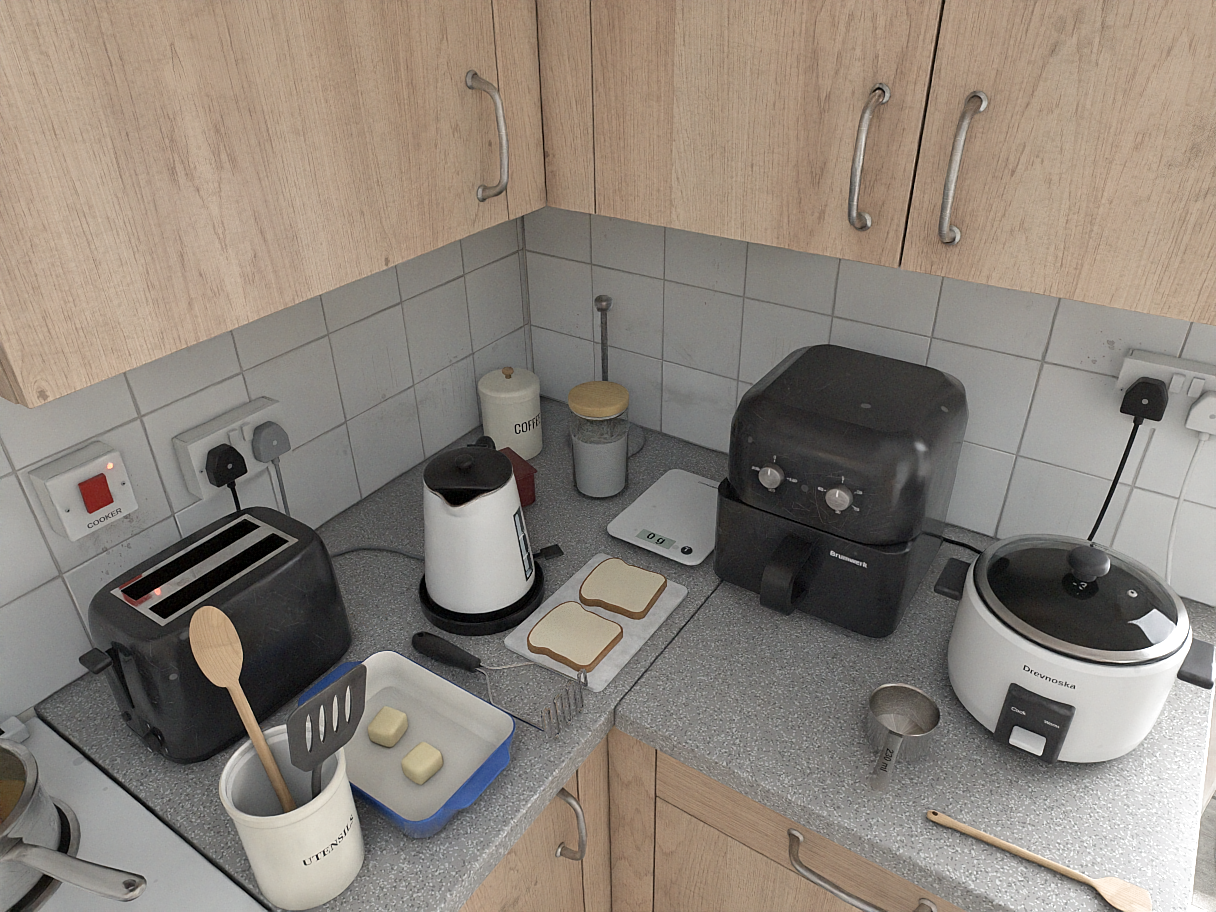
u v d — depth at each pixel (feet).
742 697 3.578
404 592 4.173
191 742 3.255
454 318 5.060
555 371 5.710
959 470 4.404
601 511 4.720
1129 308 2.706
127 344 2.428
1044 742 3.107
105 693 3.650
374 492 4.912
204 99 2.412
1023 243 2.794
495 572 3.814
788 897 3.661
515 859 3.476
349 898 2.865
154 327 2.479
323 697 2.261
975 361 4.108
